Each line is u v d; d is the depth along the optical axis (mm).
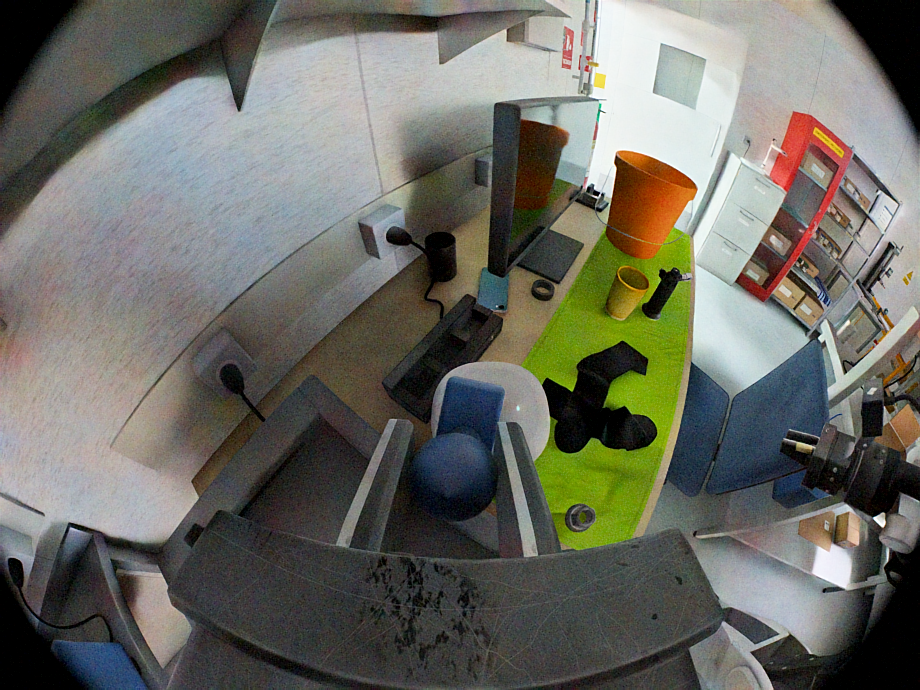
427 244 651
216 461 424
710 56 783
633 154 646
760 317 1529
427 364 497
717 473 544
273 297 435
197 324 334
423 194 625
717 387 762
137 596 211
